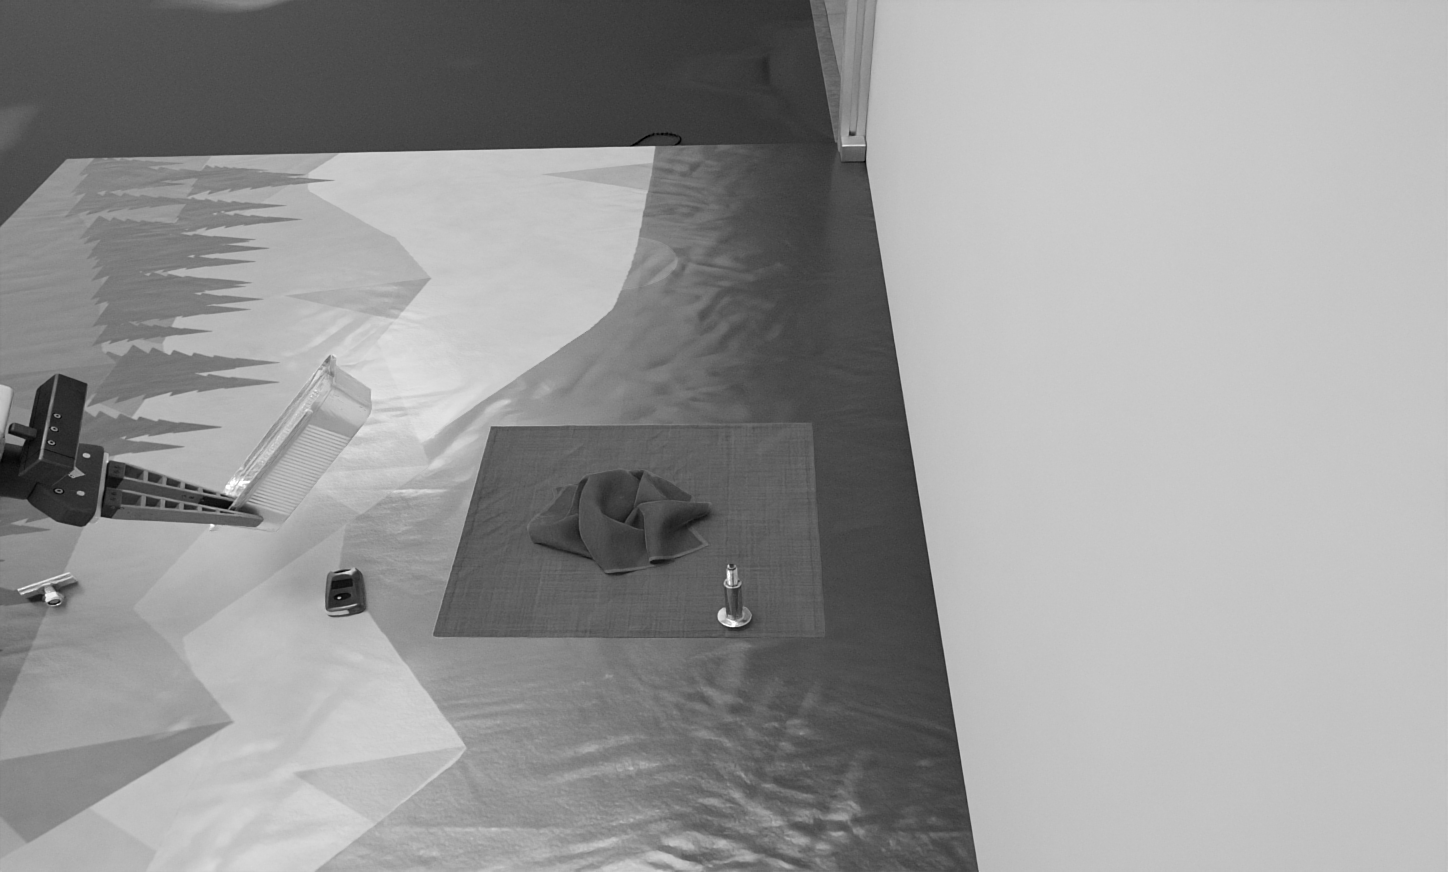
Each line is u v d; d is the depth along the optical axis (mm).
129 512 961
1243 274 396
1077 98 602
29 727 1054
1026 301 724
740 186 1784
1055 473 656
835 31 3976
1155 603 490
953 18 986
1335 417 333
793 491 1252
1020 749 755
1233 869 410
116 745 1035
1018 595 756
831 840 936
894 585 1144
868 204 1725
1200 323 436
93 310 1588
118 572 1201
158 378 1460
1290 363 362
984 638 876
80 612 1160
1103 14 555
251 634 1129
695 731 1022
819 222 1690
